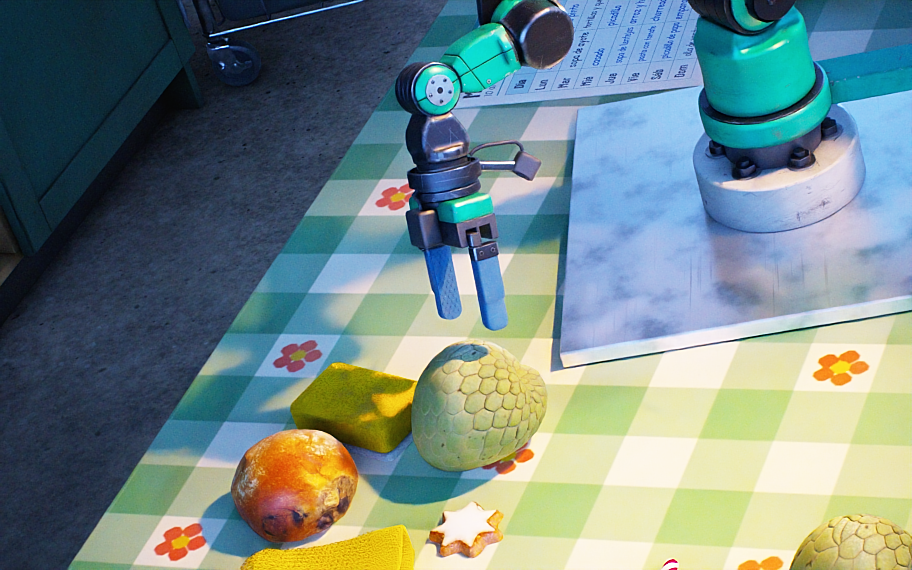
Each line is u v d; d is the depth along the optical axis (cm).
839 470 184.2
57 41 376.5
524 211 224.5
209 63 430.3
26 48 369.3
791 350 197.5
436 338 211.9
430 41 255.6
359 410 200.5
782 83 203.3
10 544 331.7
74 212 394.9
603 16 249.9
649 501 187.1
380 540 187.1
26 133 369.5
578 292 209.0
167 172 402.8
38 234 371.5
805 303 199.3
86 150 382.7
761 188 206.2
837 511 180.6
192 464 206.4
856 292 198.7
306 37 428.5
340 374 205.4
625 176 221.7
